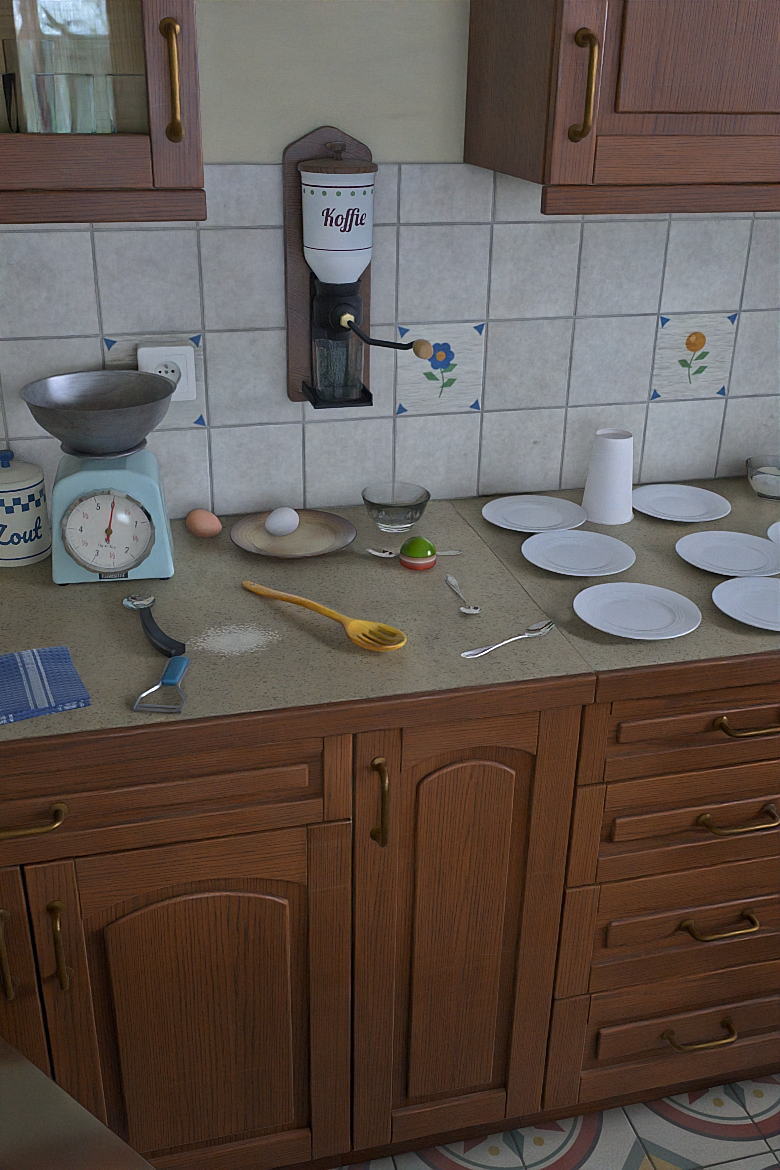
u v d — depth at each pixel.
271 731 1.312
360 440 1.848
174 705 1.316
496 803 1.480
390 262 1.739
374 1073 1.629
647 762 1.512
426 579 1.642
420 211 1.718
